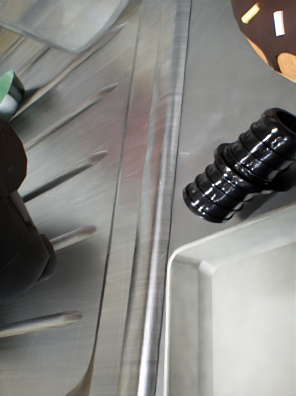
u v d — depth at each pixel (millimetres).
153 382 194
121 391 201
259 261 171
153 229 218
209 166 178
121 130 284
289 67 153
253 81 207
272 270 165
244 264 175
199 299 182
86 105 323
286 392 148
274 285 163
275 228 161
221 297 178
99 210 274
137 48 284
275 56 154
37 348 277
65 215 302
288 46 146
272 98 195
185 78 244
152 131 243
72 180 309
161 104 244
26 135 391
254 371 158
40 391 261
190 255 182
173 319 173
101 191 279
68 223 296
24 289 82
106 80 317
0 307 329
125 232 236
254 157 164
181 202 217
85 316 252
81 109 327
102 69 327
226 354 169
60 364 255
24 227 81
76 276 271
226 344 170
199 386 169
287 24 143
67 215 300
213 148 212
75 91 348
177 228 214
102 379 214
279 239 165
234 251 177
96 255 262
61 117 344
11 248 78
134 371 198
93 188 287
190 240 205
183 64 248
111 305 226
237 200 174
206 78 232
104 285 235
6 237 78
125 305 219
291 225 159
